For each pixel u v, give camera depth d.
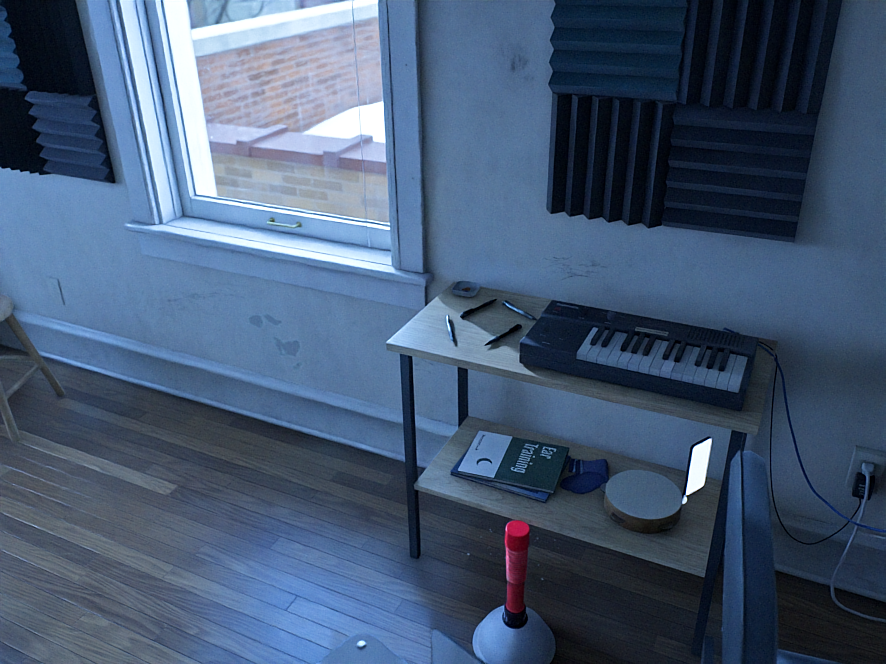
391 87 2.097
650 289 2.040
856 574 2.118
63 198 2.910
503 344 1.931
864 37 1.599
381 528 2.398
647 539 1.944
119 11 2.417
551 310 1.940
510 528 1.832
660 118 1.800
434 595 2.158
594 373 1.765
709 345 1.773
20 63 2.638
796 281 1.868
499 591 2.167
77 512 2.489
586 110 1.888
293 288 2.594
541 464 2.175
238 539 2.367
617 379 1.746
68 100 2.626
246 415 2.952
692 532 1.963
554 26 1.845
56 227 3.000
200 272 2.757
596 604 2.120
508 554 1.851
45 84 2.661
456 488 2.131
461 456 2.256
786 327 1.926
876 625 2.040
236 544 2.349
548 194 2.025
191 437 2.838
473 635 2.033
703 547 1.916
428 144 2.144
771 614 0.931
